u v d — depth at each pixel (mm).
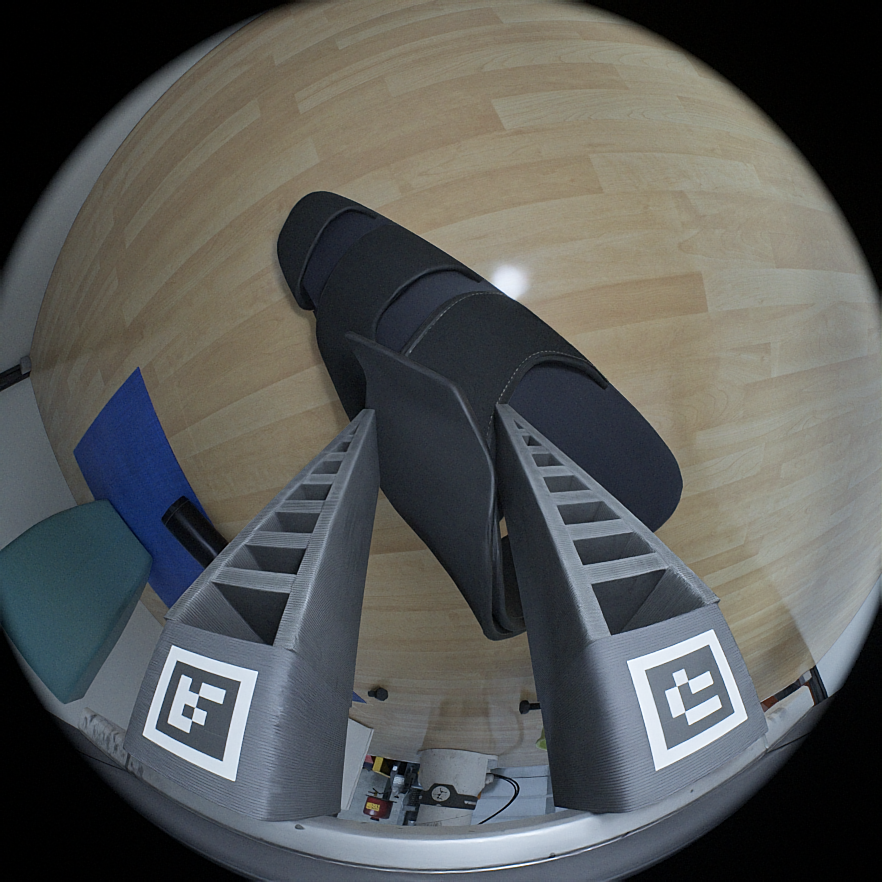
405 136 116
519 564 67
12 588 105
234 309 172
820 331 100
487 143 113
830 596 183
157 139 109
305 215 113
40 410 313
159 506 281
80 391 244
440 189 129
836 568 165
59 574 185
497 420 90
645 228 117
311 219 114
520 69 84
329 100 105
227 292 168
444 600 247
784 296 103
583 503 54
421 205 134
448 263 117
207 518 264
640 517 163
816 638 225
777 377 126
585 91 84
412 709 380
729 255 107
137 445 248
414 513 92
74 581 202
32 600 128
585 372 140
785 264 94
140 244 156
